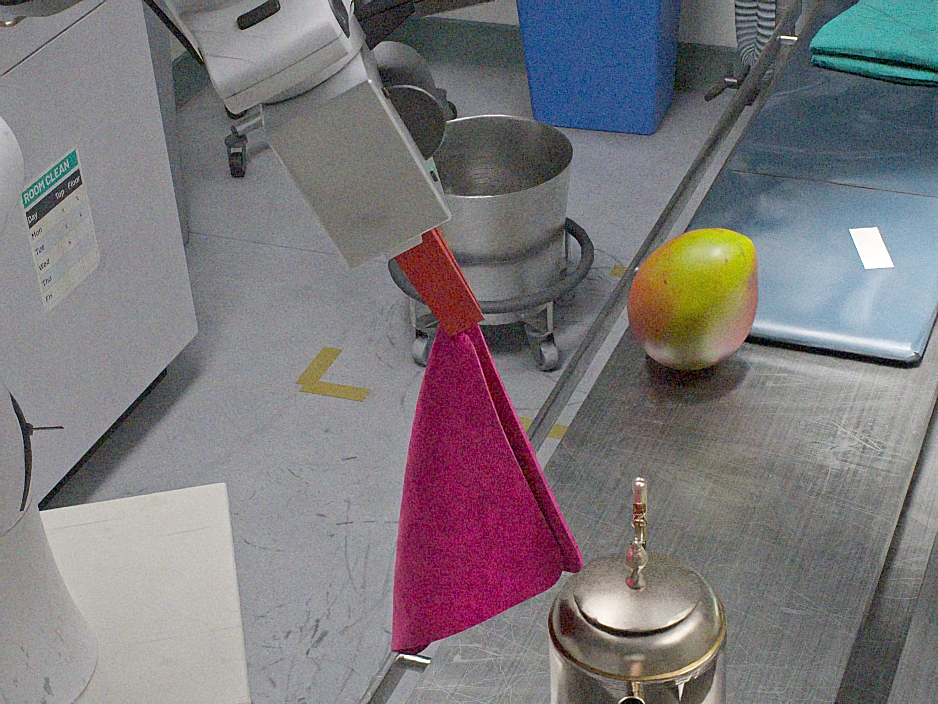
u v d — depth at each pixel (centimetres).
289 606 255.2
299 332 316.0
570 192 352.6
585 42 362.1
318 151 86.4
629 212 344.4
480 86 396.0
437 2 87.0
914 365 148.5
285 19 81.0
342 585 258.3
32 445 258.5
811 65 193.2
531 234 289.0
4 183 106.0
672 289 141.9
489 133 307.0
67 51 251.0
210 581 126.6
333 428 291.0
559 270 302.9
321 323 318.0
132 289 277.3
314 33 80.0
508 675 121.0
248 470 283.0
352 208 88.3
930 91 186.1
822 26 201.6
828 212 166.3
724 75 200.8
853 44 190.1
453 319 98.6
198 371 307.6
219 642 121.2
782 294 154.9
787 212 166.8
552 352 298.4
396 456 283.6
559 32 362.7
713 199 169.7
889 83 188.3
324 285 328.9
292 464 283.5
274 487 278.8
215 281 332.6
